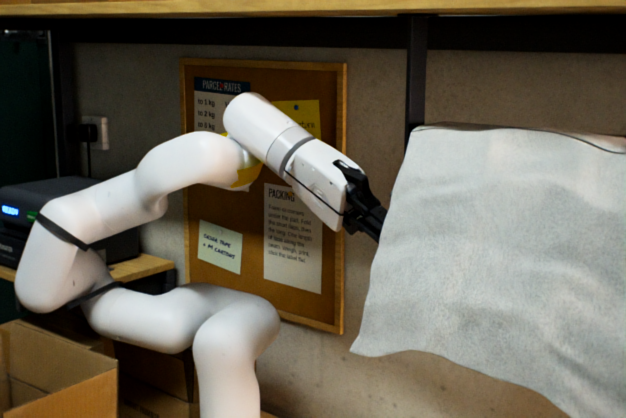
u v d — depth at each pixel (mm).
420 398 1389
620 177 851
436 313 931
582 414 843
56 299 1252
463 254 924
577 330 841
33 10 1320
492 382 1295
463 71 1237
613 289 830
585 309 840
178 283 1740
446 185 956
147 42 1615
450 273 928
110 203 1242
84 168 1884
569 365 847
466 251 923
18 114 2016
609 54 1097
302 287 1504
